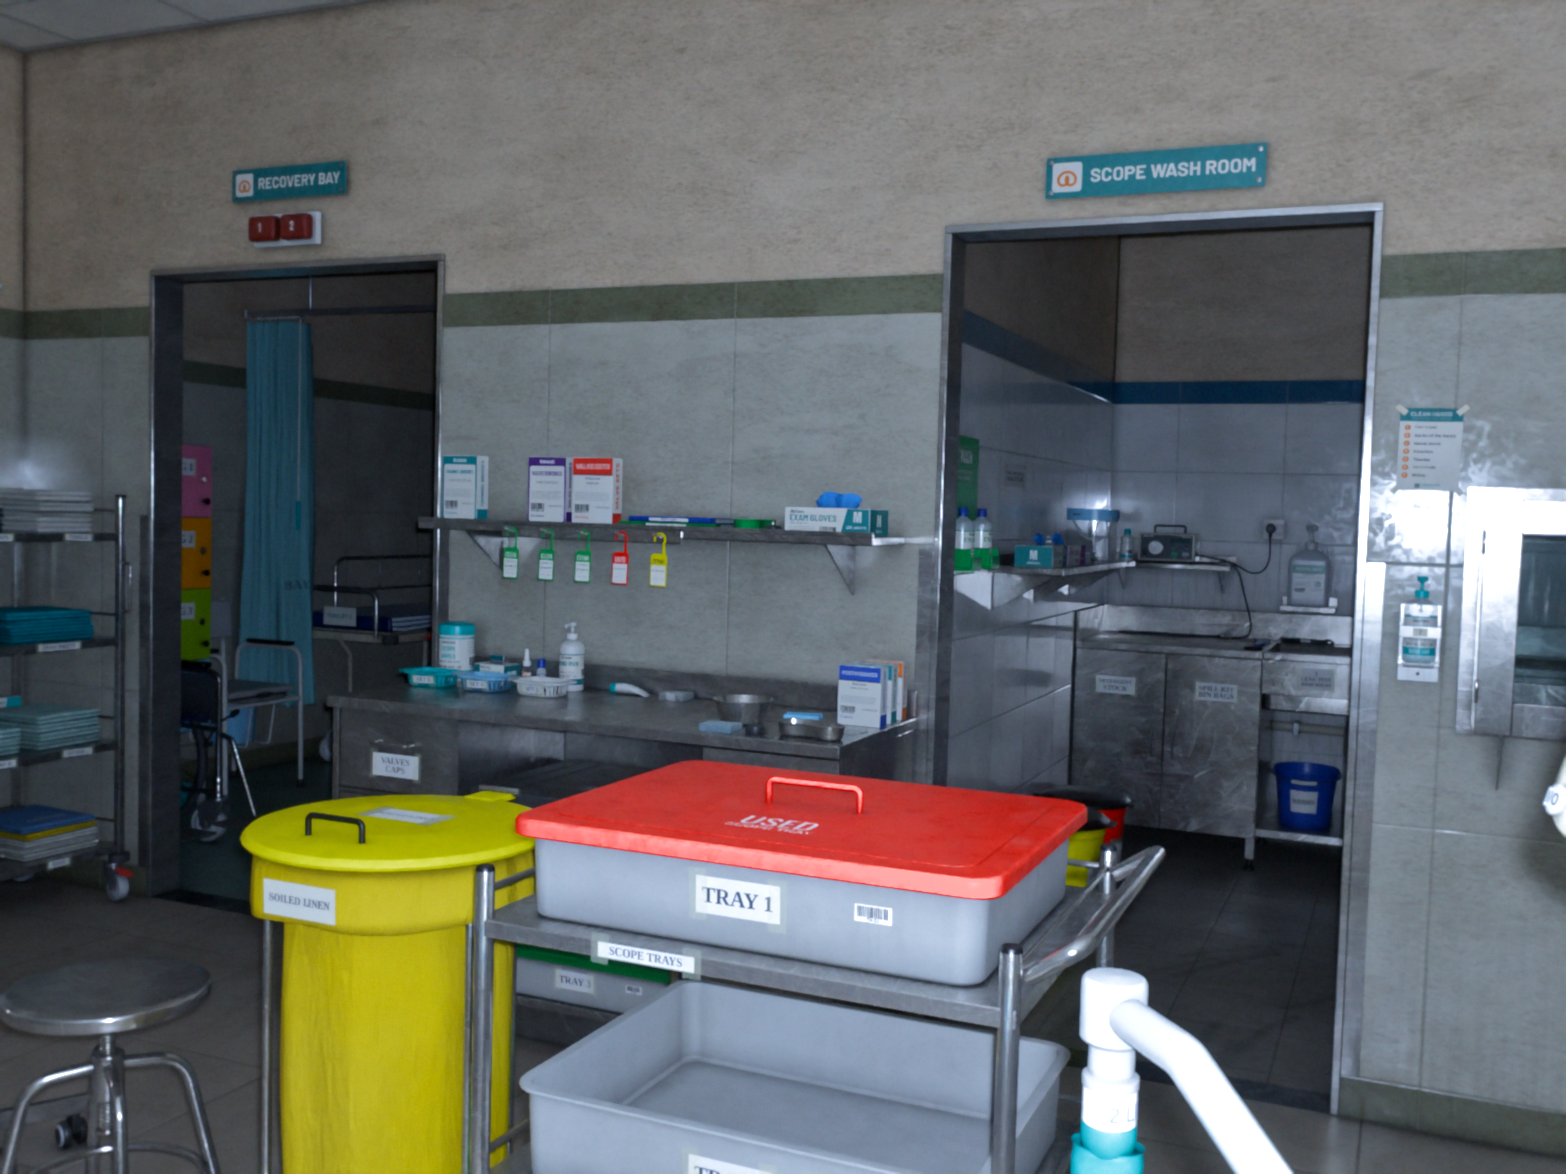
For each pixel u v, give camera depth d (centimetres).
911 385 369.8
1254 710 562.1
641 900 172.9
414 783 374.6
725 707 347.0
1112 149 347.5
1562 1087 315.0
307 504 689.6
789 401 383.8
